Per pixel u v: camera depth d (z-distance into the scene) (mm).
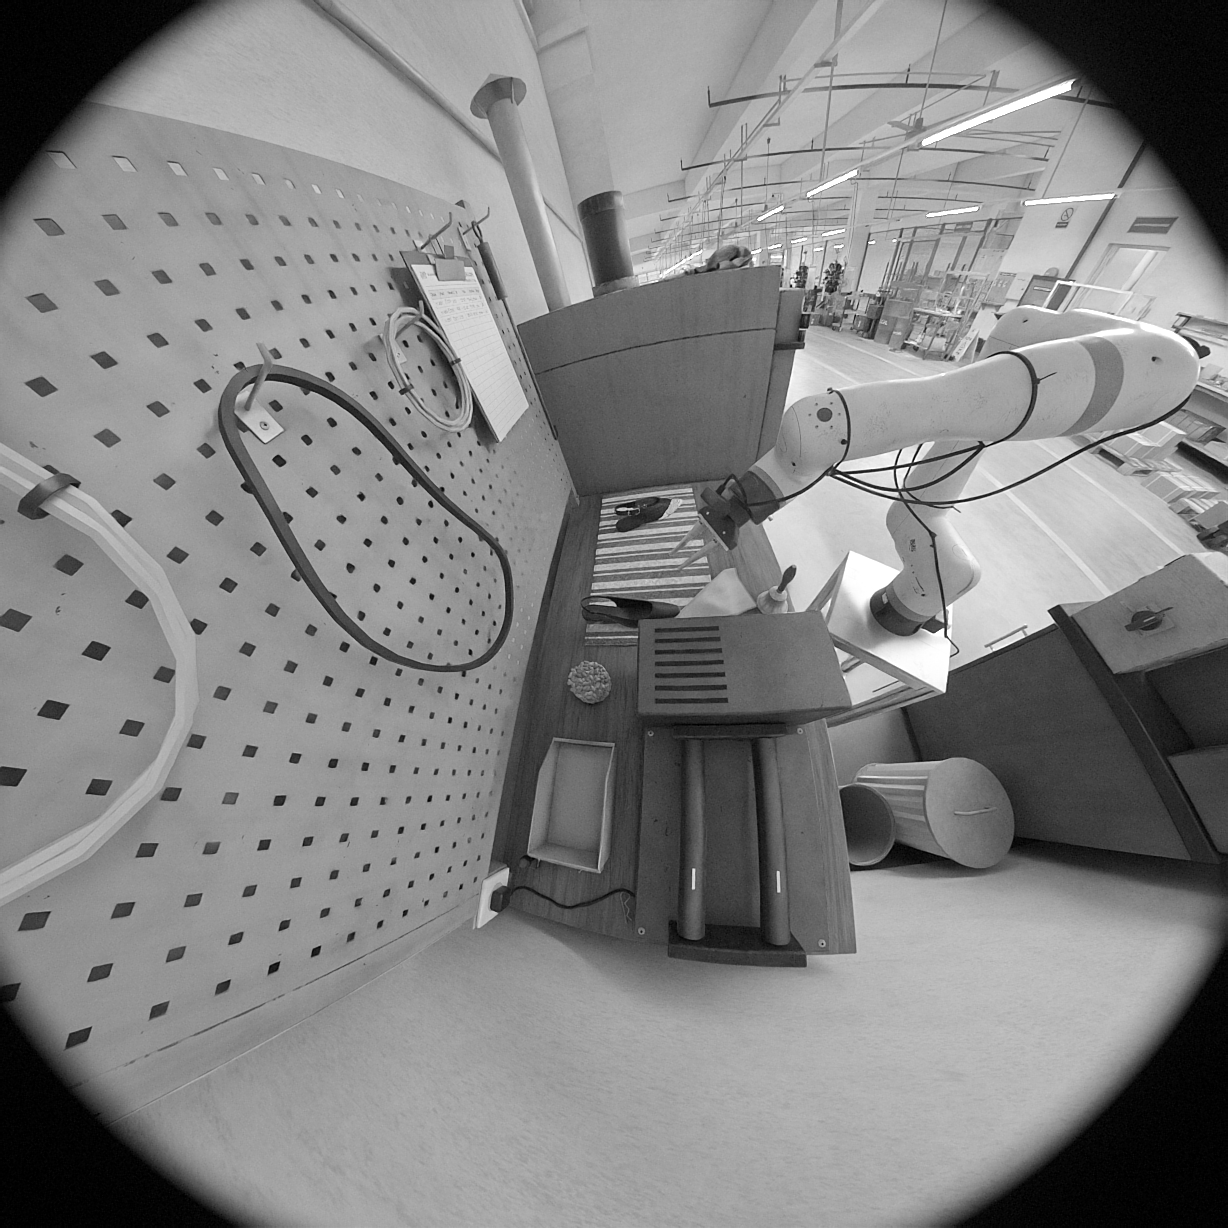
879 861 584
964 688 626
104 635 64
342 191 137
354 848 191
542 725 608
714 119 2175
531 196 388
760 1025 180
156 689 86
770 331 539
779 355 602
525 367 614
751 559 711
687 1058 151
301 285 140
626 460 969
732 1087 115
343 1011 141
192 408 96
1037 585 907
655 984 269
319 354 174
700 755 409
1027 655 424
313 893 143
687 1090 118
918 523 436
